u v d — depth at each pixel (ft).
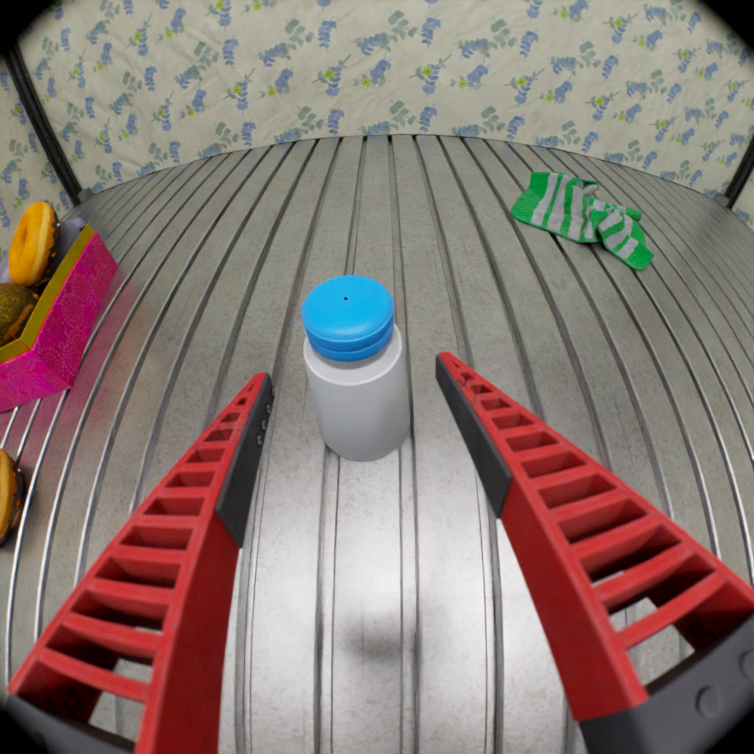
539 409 0.745
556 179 1.232
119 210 1.555
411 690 0.457
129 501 0.625
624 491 0.166
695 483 0.586
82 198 1.790
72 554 0.537
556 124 1.627
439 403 0.747
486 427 0.242
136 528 0.171
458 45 1.271
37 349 0.658
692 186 1.712
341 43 1.274
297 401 0.762
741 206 1.535
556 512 0.165
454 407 0.313
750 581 0.423
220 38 1.143
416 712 0.417
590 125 1.561
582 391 0.793
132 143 1.624
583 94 1.390
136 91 1.299
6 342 0.663
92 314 0.958
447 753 0.351
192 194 1.502
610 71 1.194
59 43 0.768
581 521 0.165
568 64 1.248
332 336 0.406
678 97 1.157
